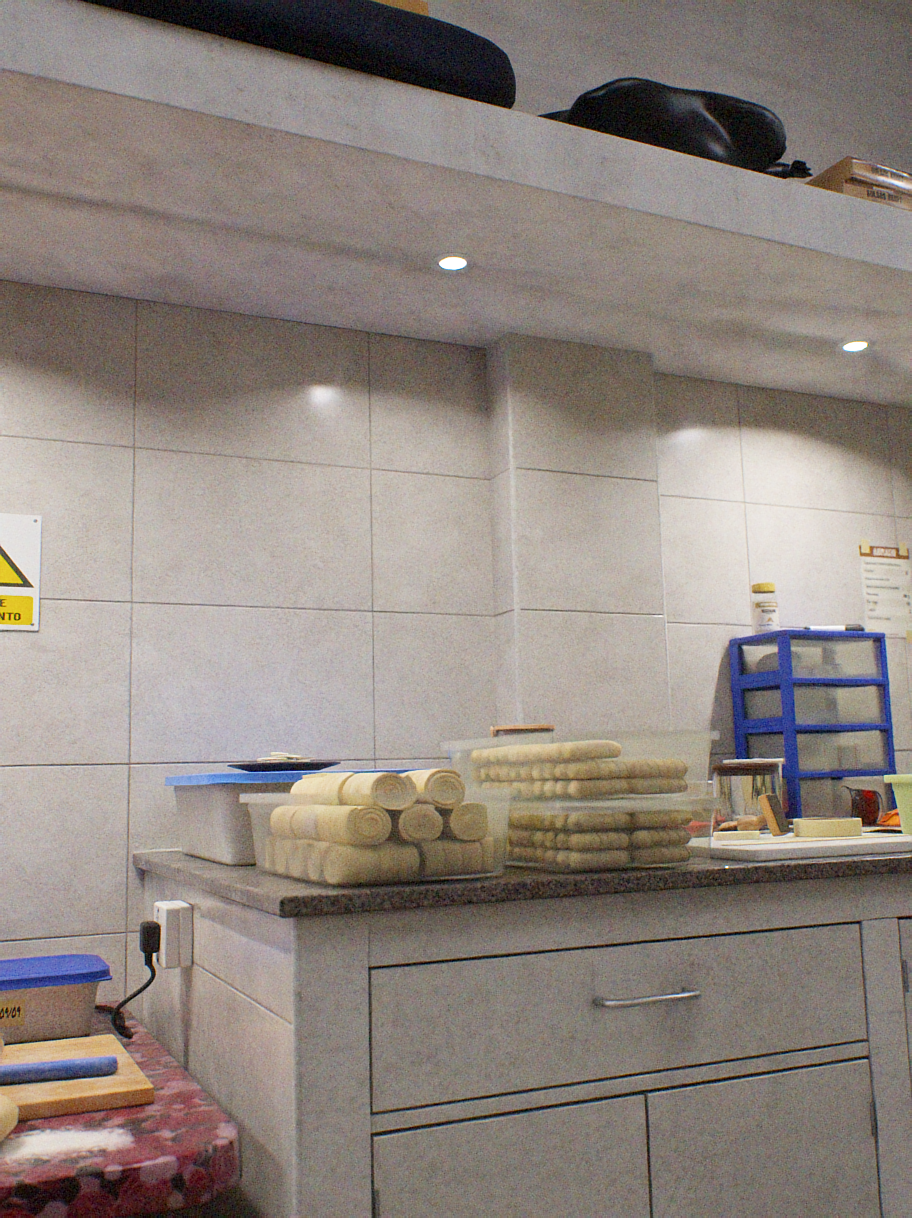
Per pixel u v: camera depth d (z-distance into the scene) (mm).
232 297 2149
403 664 2260
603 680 2323
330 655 2202
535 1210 1255
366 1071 1200
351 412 2292
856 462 2820
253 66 1602
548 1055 1288
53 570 2018
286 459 2222
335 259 2004
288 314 2234
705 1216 1339
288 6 1592
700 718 2526
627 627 2364
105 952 1963
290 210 1828
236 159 1675
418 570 2302
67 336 2086
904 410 2911
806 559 2712
